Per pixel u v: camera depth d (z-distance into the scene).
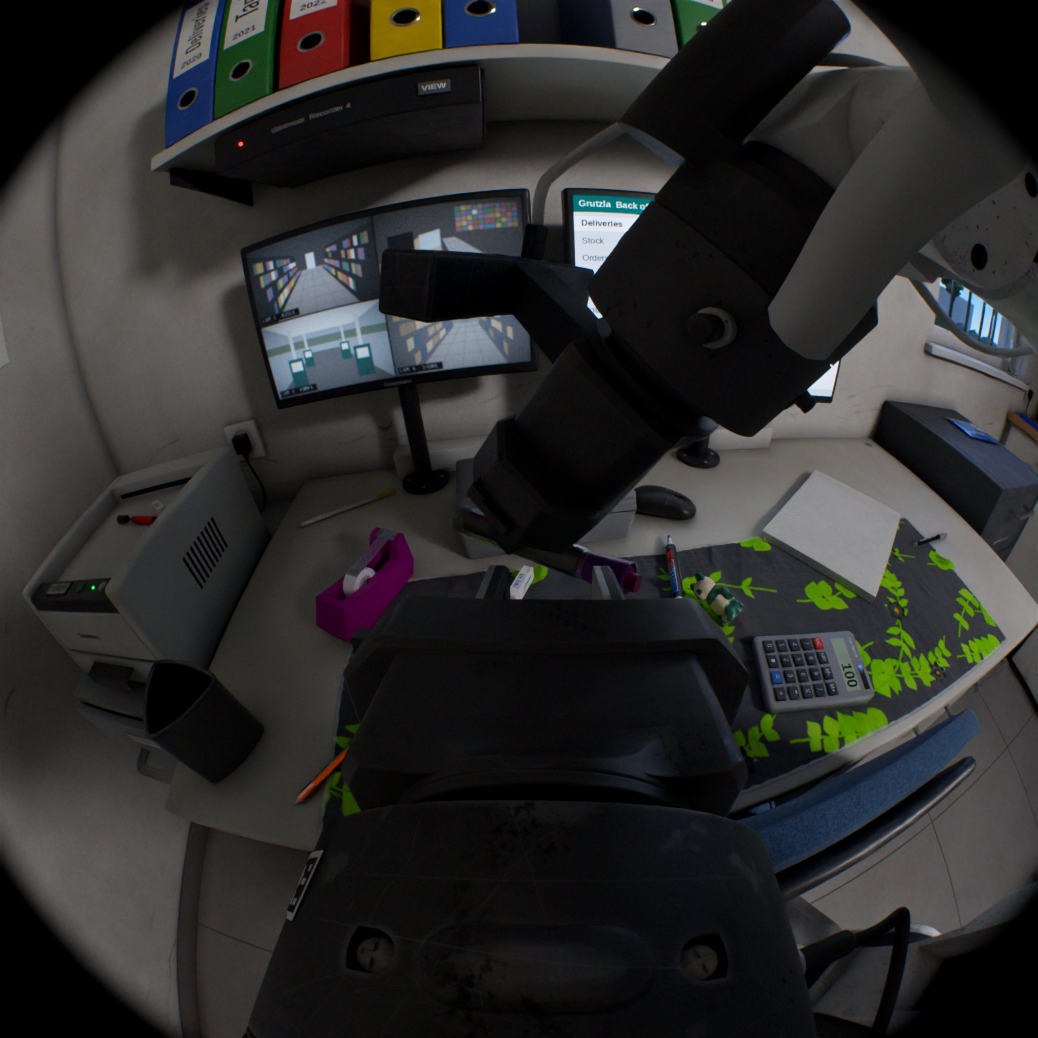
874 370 0.754
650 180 0.521
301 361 0.539
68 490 0.528
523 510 0.148
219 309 0.563
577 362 0.130
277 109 0.227
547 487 0.147
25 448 0.379
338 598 0.472
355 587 0.470
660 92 0.066
